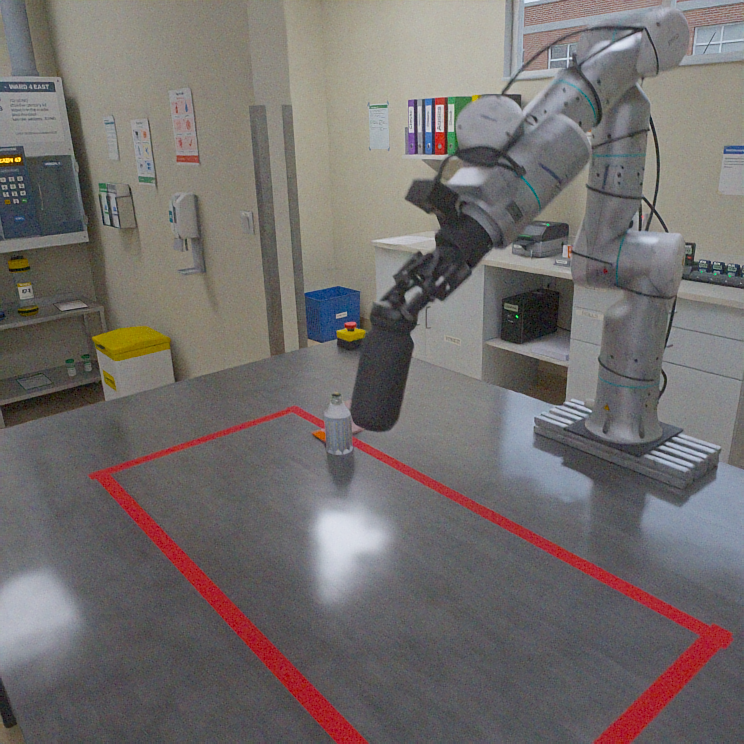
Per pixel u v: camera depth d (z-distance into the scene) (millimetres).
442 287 913
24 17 3437
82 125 3668
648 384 1342
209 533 1194
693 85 2961
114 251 3759
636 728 780
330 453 1472
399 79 4348
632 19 1133
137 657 914
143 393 1853
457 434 1544
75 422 1678
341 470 1399
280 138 2377
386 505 1264
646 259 1253
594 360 3109
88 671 892
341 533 1181
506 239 927
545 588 1023
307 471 1400
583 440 1437
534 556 1100
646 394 1349
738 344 2580
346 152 4948
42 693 858
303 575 1073
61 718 819
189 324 3183
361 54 4566
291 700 837
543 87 3547
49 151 3566
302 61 4774
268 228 2434
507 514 1221
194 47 2507
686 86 2985
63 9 3470
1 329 3577
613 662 878
